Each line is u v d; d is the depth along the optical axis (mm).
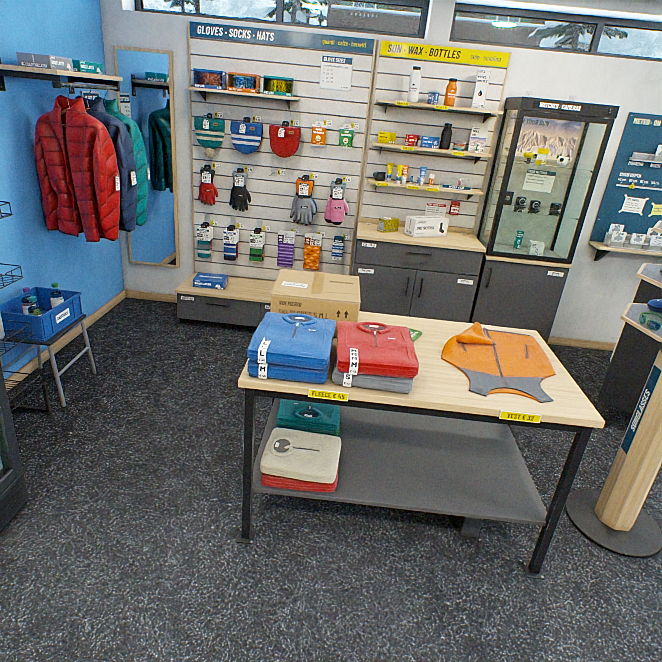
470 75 3425
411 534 2180
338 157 3700
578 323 4126
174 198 3902
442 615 1842
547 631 1822
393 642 1732
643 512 2416
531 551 2155
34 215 2960
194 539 2051
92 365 3083
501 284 3612
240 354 3539
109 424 2685
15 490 2022
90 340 3525
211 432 2702
